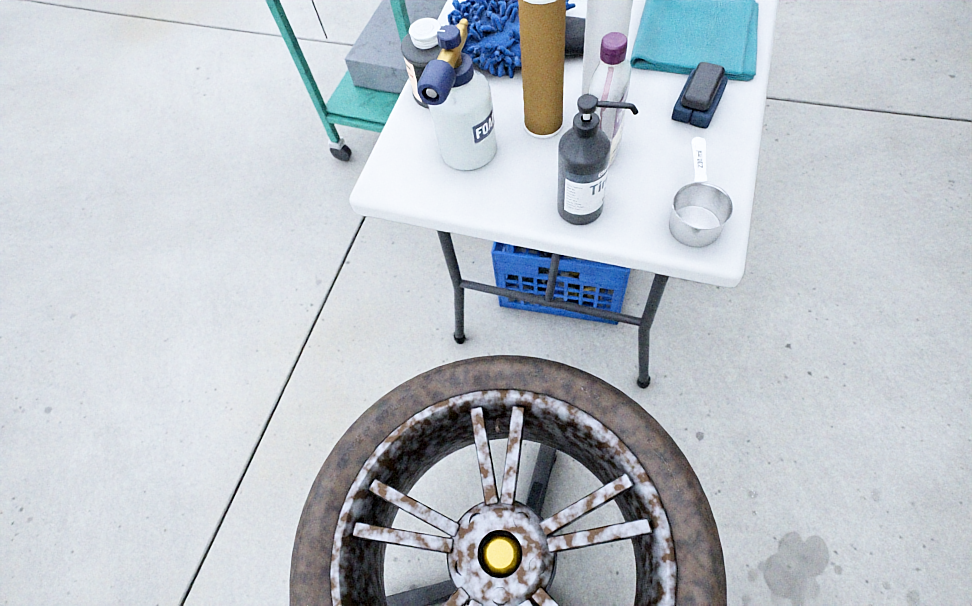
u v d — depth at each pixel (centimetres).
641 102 96.1
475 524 87.6
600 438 90.2
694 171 88.6
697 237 80.0
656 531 83.3
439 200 90.9
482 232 89.4
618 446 88.7
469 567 85.0
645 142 92.1
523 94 90.0
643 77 98.7
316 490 90.0
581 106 68.8
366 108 176.0
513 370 95.6
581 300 151.3
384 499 89.8
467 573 84.6
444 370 97.1
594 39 83.6
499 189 90.7
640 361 137.1
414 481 107.2
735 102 94.1
